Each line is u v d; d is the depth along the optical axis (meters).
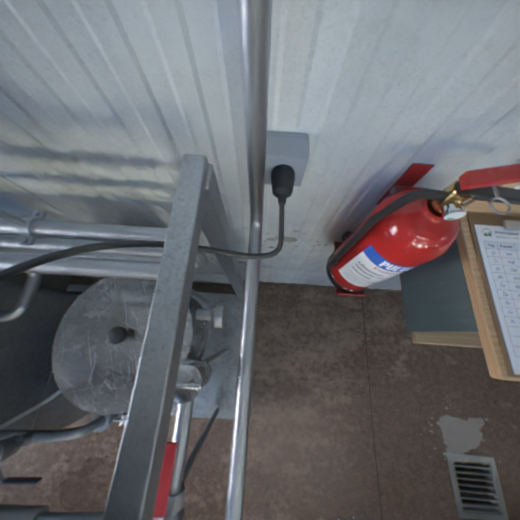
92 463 1.172
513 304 0.461
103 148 0.433
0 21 0.263
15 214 0.729
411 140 0.373
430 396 1.320
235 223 0.702
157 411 0.201
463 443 1.257
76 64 0.296
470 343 0.649
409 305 0.678
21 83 0.326
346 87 0.300
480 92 0.302
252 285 0.483
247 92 0.241
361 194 0.524
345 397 1.301
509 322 0.449
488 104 0.315
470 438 1.266
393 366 1.363
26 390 0.775
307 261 1.016
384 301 1.485
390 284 1.336
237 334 1.276
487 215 0.525
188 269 0.249
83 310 0.538
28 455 1.176
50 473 1.157
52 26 0.262
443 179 0.460
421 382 1.341
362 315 1.451
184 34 0.258
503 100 0.309
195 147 0.415
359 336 1.410
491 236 0.508
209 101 0.331
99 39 0.269
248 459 1.195
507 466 1.235
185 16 0.245
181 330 0.238
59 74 0.311
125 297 0.549
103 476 1.157
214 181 0.322
